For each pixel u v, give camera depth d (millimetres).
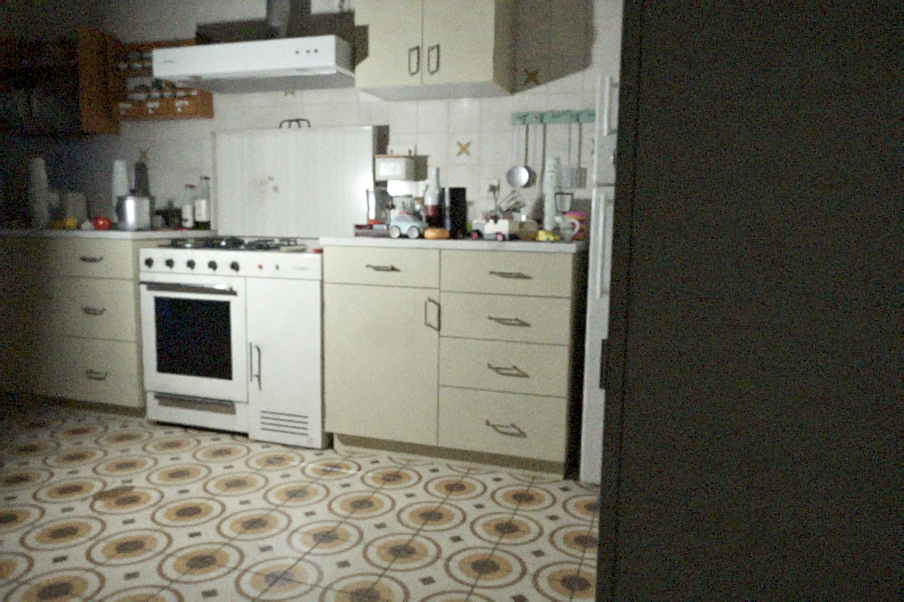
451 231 2581
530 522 2142
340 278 2626
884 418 580
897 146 554
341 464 2619
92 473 2487
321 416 2747
